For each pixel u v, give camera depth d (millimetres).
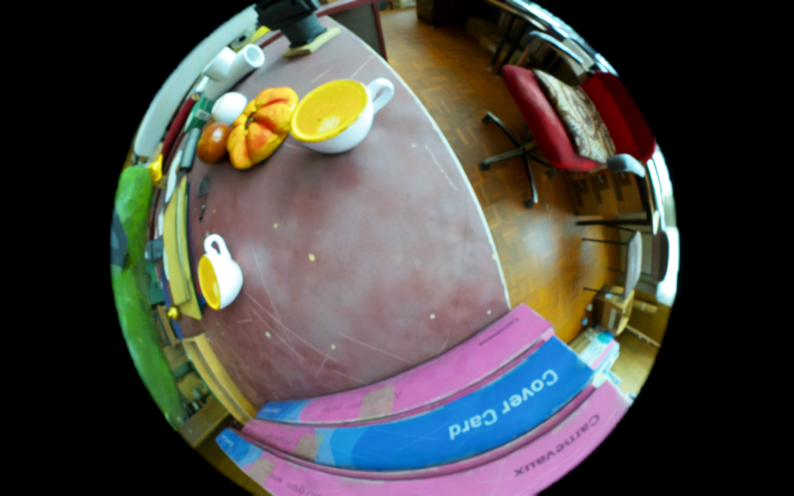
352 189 140
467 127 807
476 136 808
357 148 137
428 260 140
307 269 150
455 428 59
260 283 158
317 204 144
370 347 152
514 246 847
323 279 150
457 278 139
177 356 834
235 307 168
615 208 372
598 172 214
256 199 150
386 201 139
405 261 142
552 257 823
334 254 147
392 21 684
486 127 793
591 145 229
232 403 227
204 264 117
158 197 214
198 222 167
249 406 193
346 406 126
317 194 143
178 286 155
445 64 751
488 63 701
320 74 130
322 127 94
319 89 91
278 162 144
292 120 94
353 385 160
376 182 138
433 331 145
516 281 862
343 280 148
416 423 76
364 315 149
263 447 53
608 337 480
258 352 172
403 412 95
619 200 323
